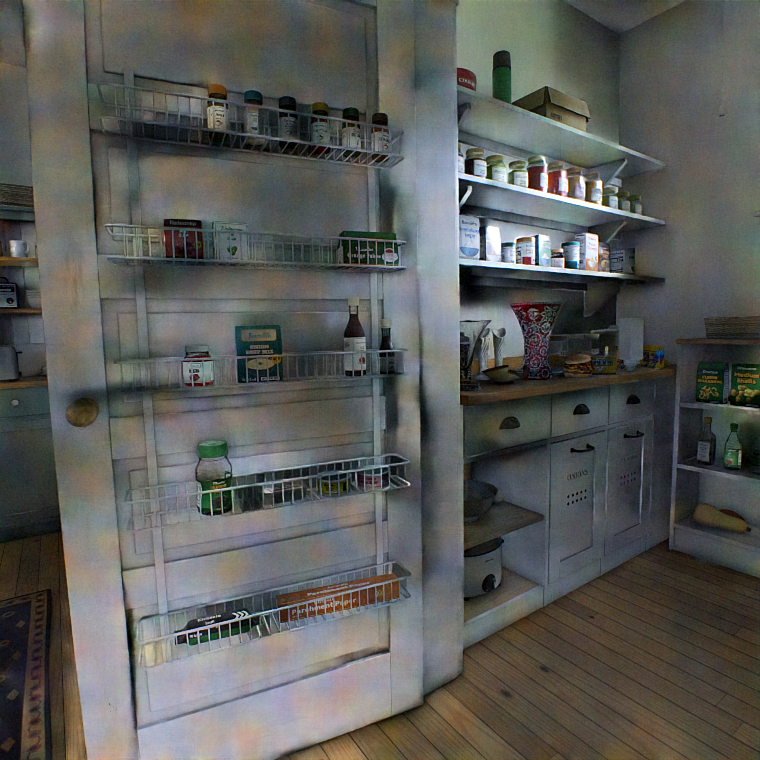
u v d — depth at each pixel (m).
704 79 2.323
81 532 1.000
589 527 2.045
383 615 1.329
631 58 2.606
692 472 2.405
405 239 1.256
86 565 1.008
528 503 1.925
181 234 0.979
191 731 1.125
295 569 1.201
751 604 1.857
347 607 1.186
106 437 1.006
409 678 1.368
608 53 2.603
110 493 1.017
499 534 1.727
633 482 2.230
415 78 1.276
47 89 0.915
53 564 2.327
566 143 2.160
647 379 2.147
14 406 2.551
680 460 2.319
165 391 0.958
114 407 1.018
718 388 2.180
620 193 2.419
